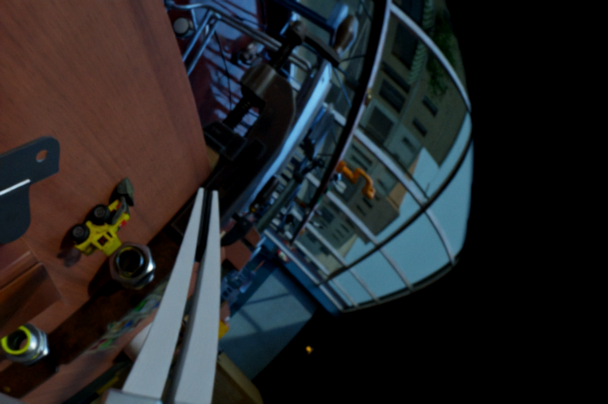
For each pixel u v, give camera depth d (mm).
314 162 2999
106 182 324
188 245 143
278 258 7514
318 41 448
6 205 230
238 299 7878
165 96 299
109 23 220
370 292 4041
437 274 1785
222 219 428
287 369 6372
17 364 483
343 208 3716
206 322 116
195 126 361
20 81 210
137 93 275
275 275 7621
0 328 317
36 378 461
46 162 225
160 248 463
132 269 469
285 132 423
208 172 458
